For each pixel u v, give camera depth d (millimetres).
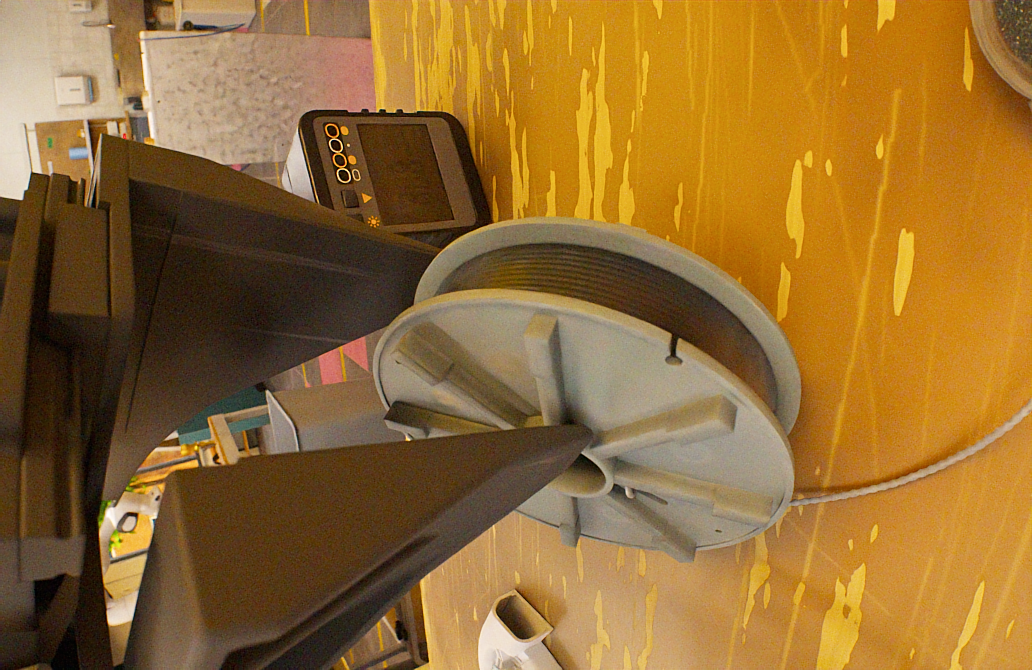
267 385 5949
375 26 296
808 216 126
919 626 118
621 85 164
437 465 84
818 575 139
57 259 77
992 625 104
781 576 149
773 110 127
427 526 76
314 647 101
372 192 210
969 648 109
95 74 5713
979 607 107
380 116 220
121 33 5303
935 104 99
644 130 161
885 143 109
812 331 130
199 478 62
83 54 5592
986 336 100
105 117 5886
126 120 5479
